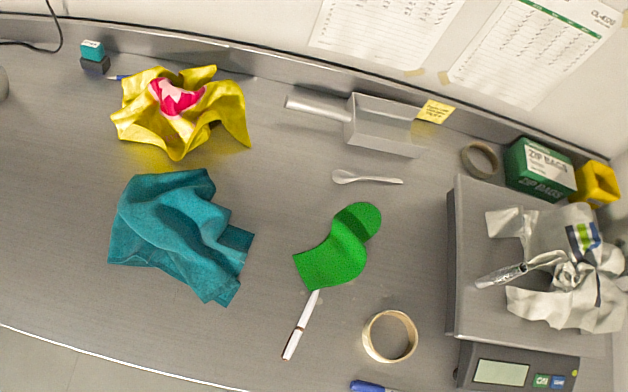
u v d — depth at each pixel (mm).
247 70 732
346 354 524
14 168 629
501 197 572
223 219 568
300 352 524
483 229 543
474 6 488
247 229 602
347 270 576
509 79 588
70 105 691
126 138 641
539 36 484
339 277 570
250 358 518
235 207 617
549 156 626
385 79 695
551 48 493
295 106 651
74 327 524
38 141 654
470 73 610
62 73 727
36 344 1348
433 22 542
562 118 616
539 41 492
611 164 652
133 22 712
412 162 676
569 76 526
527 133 653
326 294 562
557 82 548
